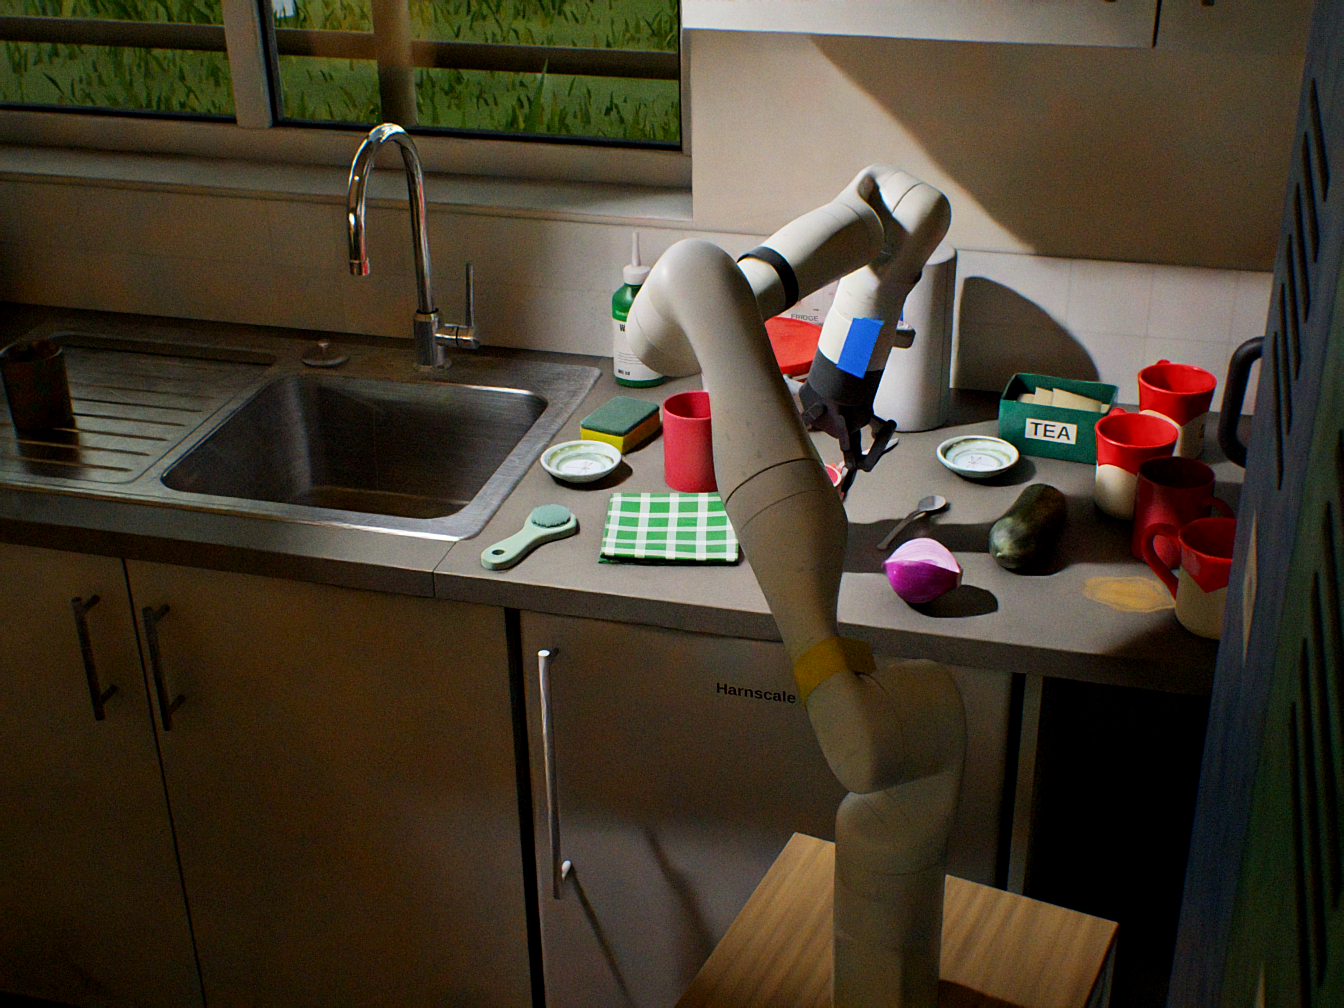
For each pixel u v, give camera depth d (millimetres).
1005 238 2281
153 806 2306
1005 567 1960
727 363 1517
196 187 2560
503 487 2143
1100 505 2056
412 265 2519
